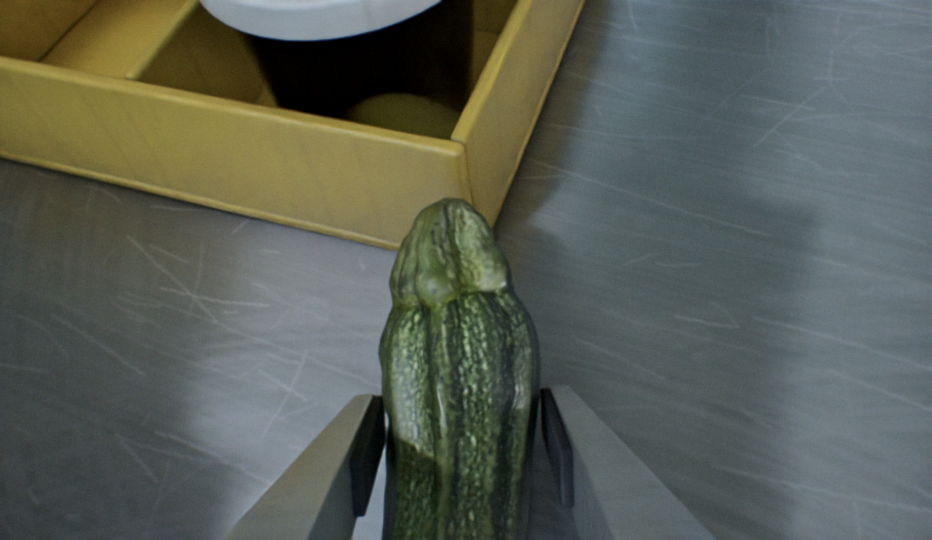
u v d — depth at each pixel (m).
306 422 0.160
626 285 0.172
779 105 0.200
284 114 0.156
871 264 0.168
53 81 0.174
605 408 0.155
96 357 0.176
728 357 0.159
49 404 0.169
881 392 0.151
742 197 0.183
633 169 0.192
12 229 0.203
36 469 0.160
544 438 0.143
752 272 0.170
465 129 0.148
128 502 0.154
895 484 0.140
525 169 0.196
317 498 0.097
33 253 0.197
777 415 0.150
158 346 0.175
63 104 0.181
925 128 0.190
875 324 0.160
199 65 0.189
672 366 0.159
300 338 0.173
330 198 0.174
